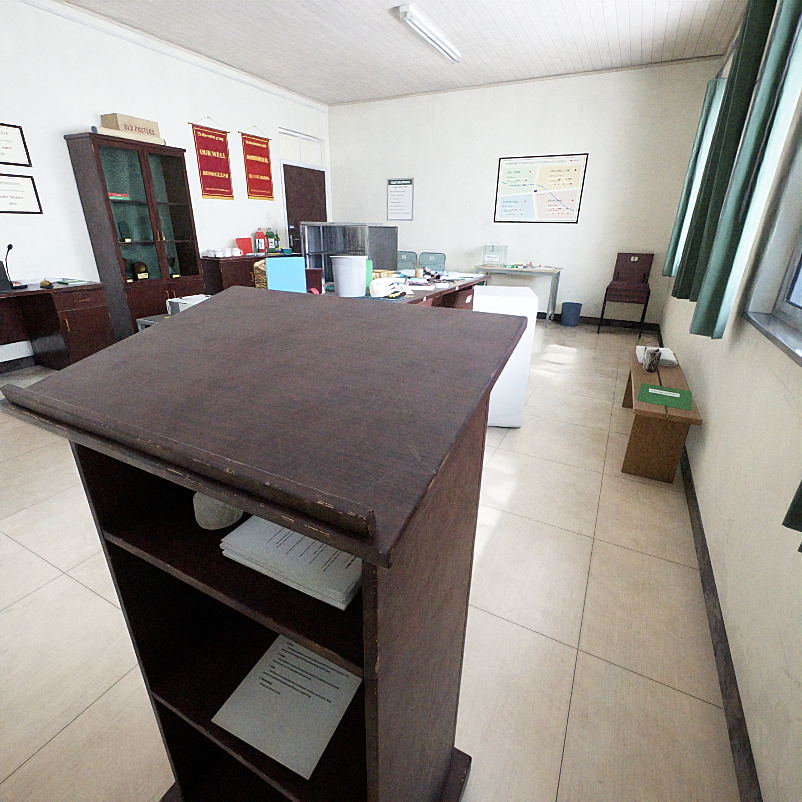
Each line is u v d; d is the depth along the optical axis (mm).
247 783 990
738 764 1068
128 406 525
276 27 4098
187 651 877
